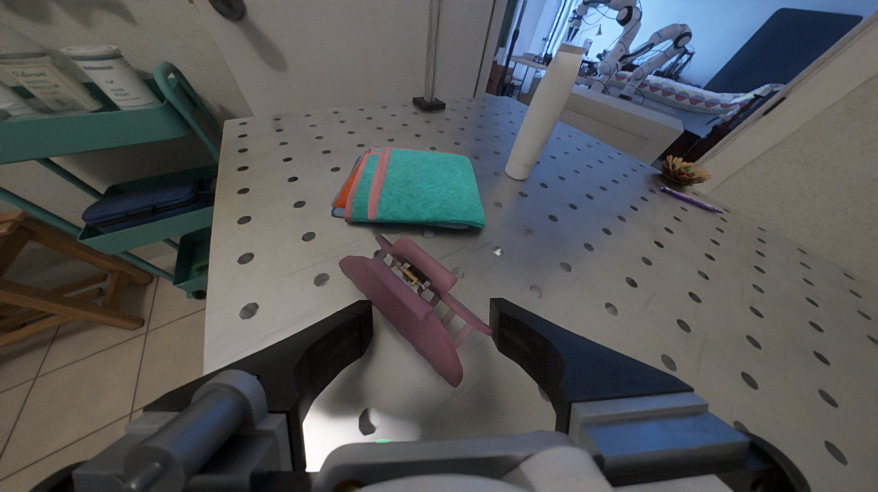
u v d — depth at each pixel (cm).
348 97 67.2
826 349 16.6
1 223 51.0
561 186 29.3
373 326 13.9
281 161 25.2
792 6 282.1
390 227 20.0
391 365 12.5
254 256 16.1
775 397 13.5
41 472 48.8
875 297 22.3
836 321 19.0
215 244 16.4
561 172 32.3
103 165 59.5
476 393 12.0
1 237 48.1
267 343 12.3
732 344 15.9
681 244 24.1
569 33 176.5
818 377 14.8
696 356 14.9
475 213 20.3
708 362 14.7
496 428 11.0
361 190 20.8
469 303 15.8
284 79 54.3
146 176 67.2
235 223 18.0
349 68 61.6
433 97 44.1
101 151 57.5
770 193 40.0
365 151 28.1
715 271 21.6
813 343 16.9
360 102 70.6
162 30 50.0
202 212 60.2
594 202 27.7
